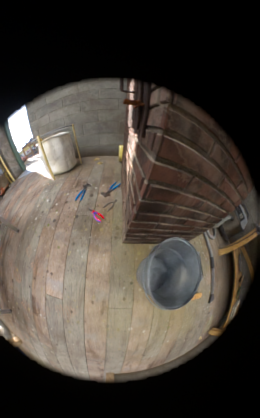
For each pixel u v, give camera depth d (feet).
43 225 2.023
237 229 0.932
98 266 1.649
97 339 0.917
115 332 1.024
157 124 0.205
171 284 1.240
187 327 0.772
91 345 0.807
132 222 1.043
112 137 2.810
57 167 2.672
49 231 1.950
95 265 1.656
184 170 0.390
